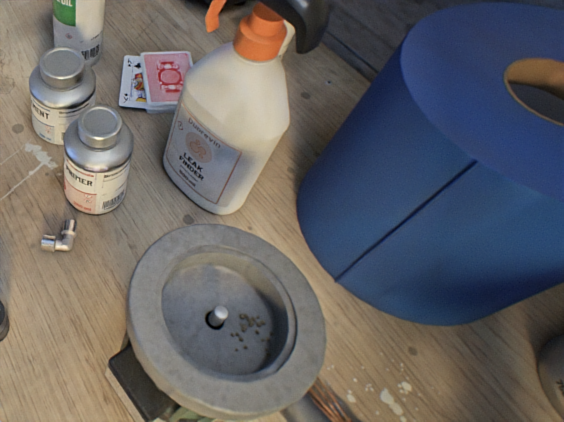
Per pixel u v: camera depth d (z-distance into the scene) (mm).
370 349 422
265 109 383
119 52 657
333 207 431
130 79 615
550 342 411
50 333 448
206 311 316
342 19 609
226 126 408
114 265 482
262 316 312
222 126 412
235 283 325
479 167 299
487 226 318
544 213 290
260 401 263
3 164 562
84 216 516
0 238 508
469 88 331
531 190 285
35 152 569
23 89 629
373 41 580
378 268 408
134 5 711
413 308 415
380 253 397
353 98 584
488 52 349
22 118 600
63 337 445
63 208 523
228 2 658
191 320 313
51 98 514
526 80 357
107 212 517
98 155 443
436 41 358
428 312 412
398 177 354
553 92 352
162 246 318
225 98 398
